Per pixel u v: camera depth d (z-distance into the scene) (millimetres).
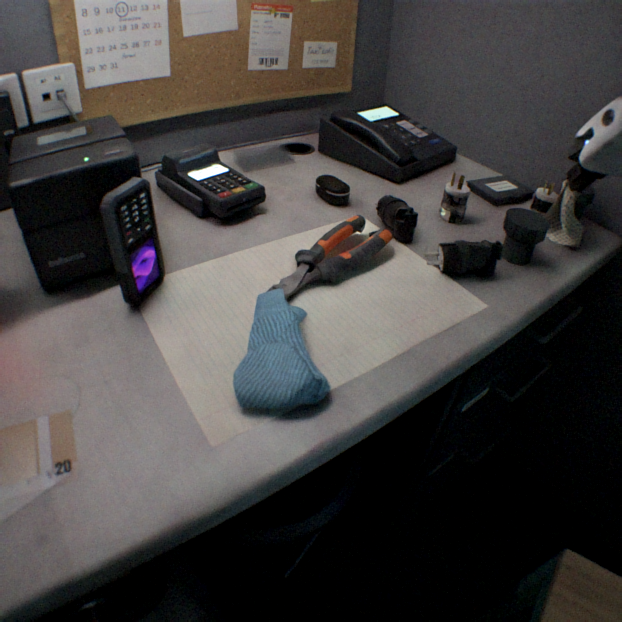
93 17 547
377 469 761
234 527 546
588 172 497
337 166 767
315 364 398
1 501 266
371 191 691
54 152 441
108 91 631
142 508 280
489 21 698
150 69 650
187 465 311
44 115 568
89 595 268
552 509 965
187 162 621
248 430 339
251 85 779
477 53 750
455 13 748
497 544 941
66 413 336
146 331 420
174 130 755
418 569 900
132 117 682
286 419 349
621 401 742
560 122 672
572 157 483
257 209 625
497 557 914
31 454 301
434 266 531
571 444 878
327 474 616
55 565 238
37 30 521
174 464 310
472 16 721
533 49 654
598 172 501
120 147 439
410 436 635
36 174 386
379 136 721
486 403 665
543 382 902
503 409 796
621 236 652
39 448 306
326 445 334
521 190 708
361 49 884
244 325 434
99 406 346
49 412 335
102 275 488
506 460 1063
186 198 605
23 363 374
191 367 387
